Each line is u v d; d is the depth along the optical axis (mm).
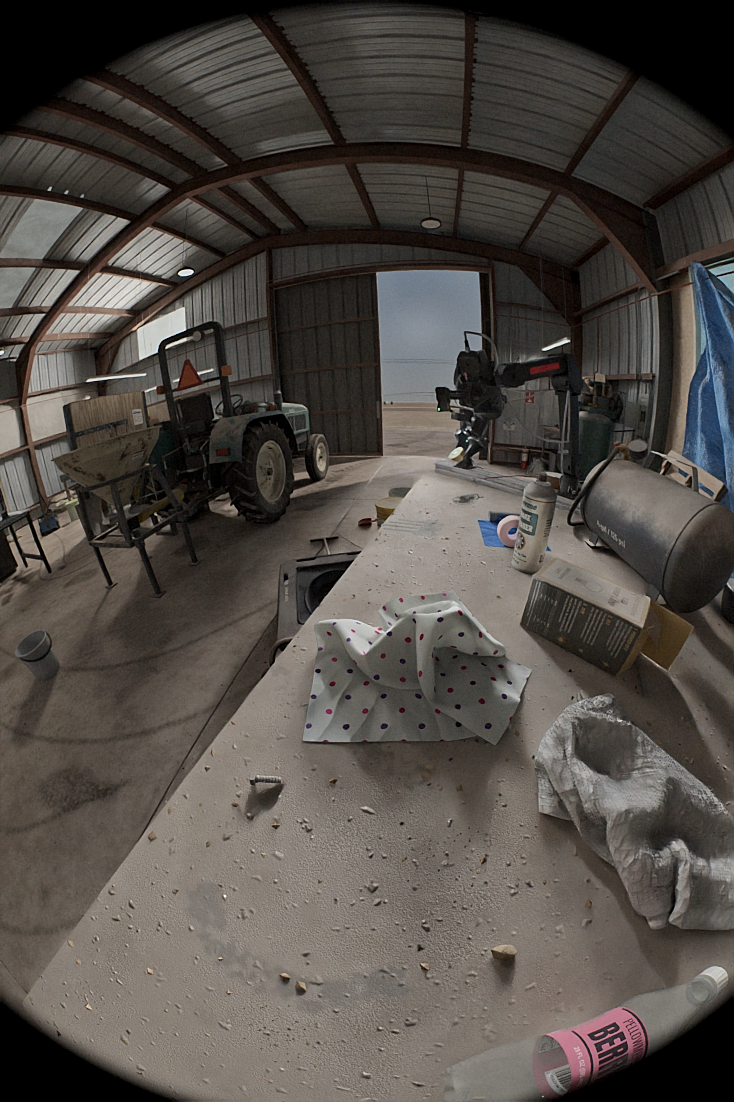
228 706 1302
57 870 420
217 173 1688
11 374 3449
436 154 1417
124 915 103
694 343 1484
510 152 1186
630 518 470
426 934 127
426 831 211
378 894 162
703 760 180
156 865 159
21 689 1156
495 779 247
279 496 3340
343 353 5532
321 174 2197
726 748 174
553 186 1320
